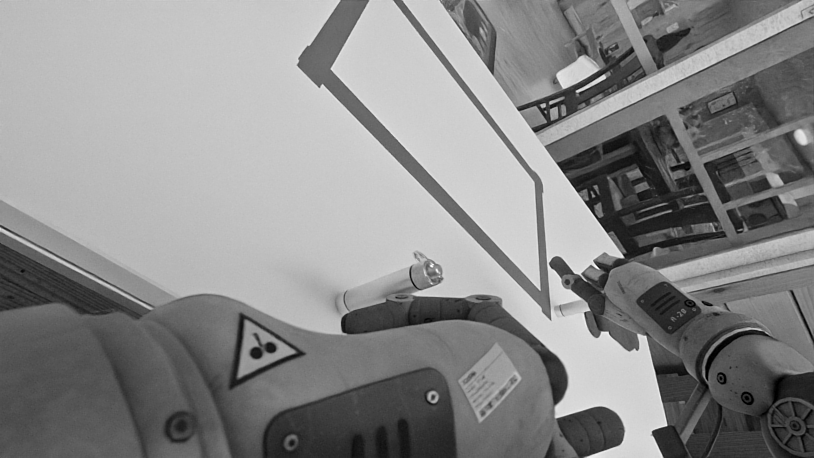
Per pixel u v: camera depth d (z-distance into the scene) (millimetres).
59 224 230
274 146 366
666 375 1900
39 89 246
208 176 307
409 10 691
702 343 340
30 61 248
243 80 366
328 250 370
